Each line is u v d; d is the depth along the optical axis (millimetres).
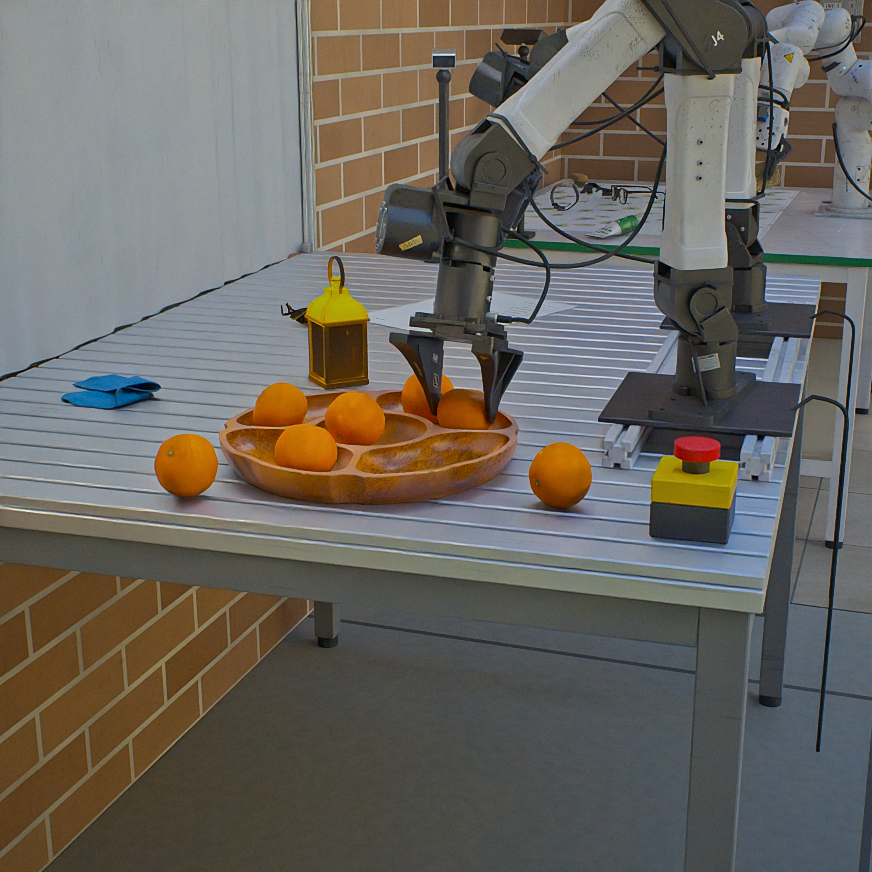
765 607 2545
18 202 1748
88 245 1907
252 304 2168
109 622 2219
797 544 3382
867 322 4380
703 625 1159
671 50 1388
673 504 1196
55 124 1806
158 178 2094
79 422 1548
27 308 1787
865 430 4297
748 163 1840
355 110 2975
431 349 1429
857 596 3082
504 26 3944
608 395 1654
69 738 2140
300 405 1439
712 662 1166
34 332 1806
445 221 1354
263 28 2396
